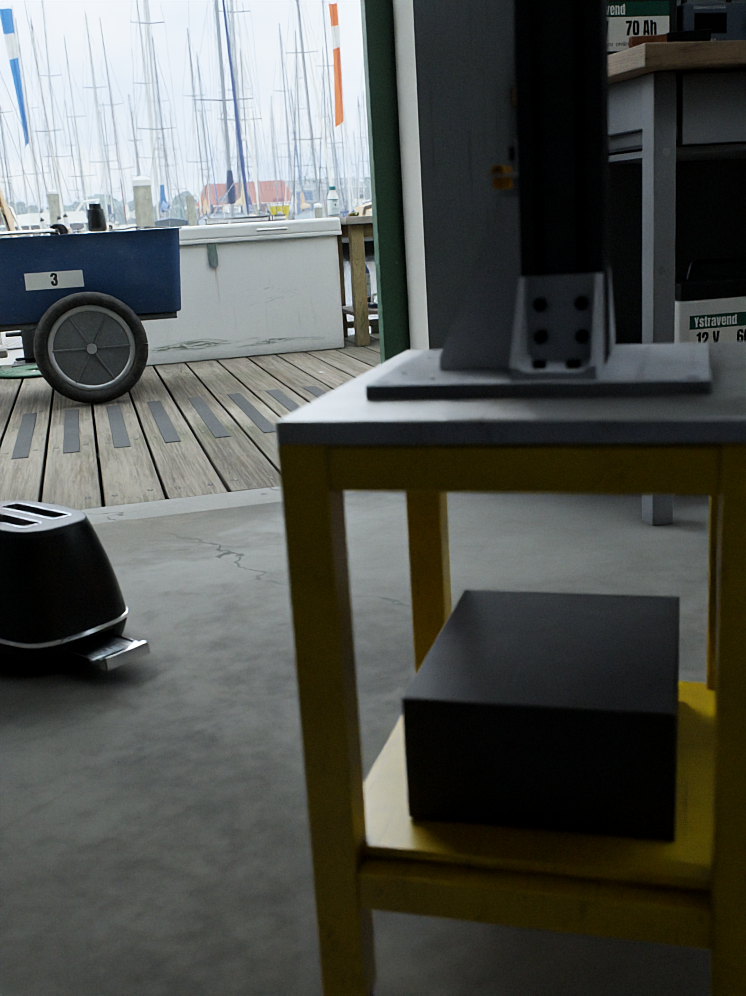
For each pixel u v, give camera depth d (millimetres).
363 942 831
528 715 804
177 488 2640
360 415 738
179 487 2644
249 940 961
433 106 2353
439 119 2363
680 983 877
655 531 2067
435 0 2305
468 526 2174
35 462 3044
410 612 1726
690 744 943
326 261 5127
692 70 1928
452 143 2382
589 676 846
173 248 4027
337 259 5146
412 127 2397
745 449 659
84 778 1264
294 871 1059
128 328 3967
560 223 801
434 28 2317
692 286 2183
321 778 797
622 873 771
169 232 4004
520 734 810
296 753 1293
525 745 811
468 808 837
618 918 764
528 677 851
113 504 2523
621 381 750
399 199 2544
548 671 860
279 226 5022
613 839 810
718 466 668
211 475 2755
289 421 734
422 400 782
